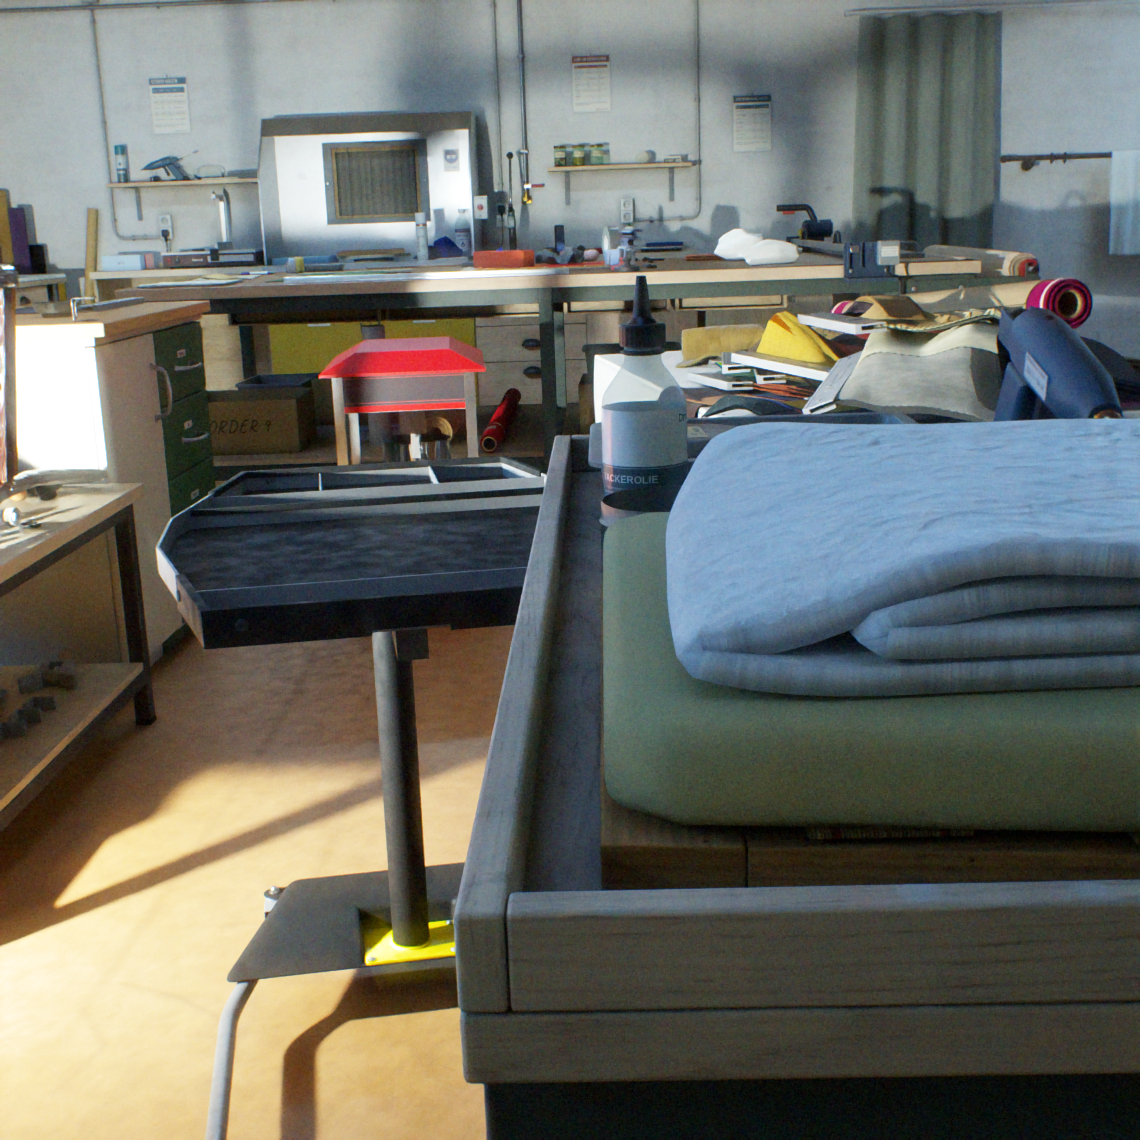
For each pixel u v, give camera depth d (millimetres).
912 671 448
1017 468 560
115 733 3246
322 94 7981
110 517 3061
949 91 7830
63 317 3461
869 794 436
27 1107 1862
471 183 7567
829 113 7939
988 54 7763
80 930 2331
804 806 439
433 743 3113
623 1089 412
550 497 954
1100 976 383
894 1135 414
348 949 2024
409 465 2105
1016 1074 392
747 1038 390
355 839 2640
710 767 440
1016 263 5015
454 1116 1811
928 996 386
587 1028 391
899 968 384
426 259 7593
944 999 386
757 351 2957
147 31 7925
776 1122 413
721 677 454
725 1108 413
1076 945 381
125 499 3093
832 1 7801
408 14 7870
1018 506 495
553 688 661
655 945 385
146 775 2988
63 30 7934
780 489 579
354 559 1624
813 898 386
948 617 448
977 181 7909
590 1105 414
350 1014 2054
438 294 5104
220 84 7982
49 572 3335
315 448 5489
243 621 1322
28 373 3225
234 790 2891
